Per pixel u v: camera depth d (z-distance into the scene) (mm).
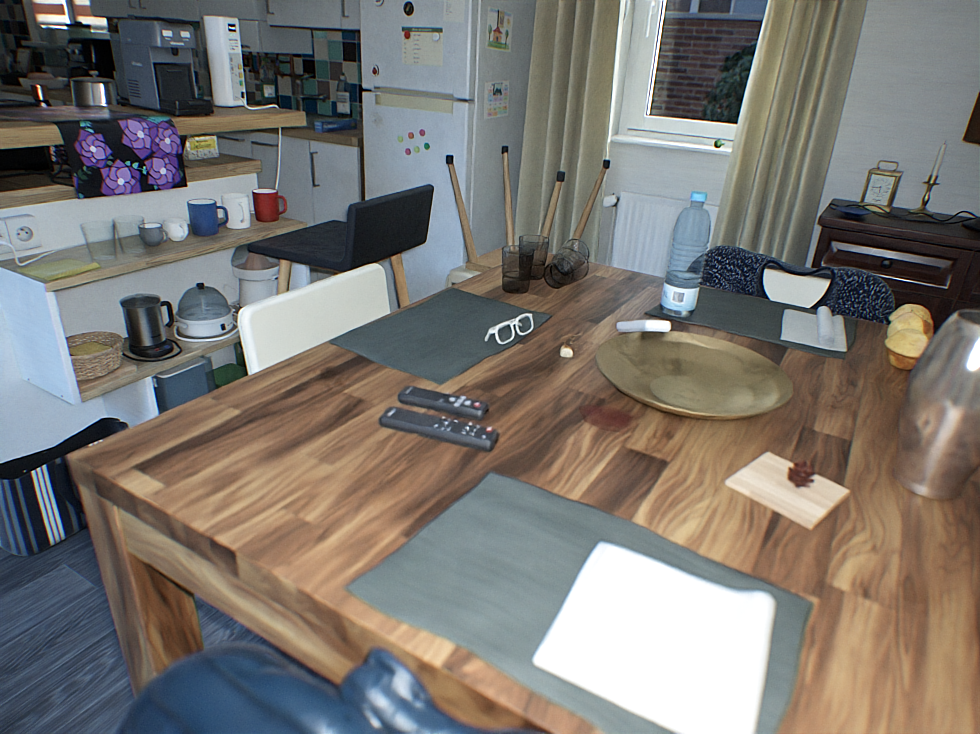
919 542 829
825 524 851
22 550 1741
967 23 2225
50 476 1735
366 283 1569
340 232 2096
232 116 1843
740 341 1399
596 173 2935
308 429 987
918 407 880
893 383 1252
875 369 1307
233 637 1561
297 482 868
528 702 594
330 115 3749
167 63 1839
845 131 2512
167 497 825
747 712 583
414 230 2018
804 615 703
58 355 1634
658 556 775
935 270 2156
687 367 1238
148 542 872
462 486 881
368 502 839
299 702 503
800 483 895
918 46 2312
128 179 1618
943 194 2424
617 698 596
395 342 1288
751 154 2566
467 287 1615
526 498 861
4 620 1567
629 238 3002
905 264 2193
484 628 664
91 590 1666
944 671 651
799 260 2613
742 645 649
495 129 2830
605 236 3160
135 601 957
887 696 621
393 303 3179
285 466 899
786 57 2313
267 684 518
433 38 2570
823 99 2299
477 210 2881
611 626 670
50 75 4272
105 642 1528
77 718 1357
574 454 967
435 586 712
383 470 903
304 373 1151
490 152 2845
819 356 1350
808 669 644
